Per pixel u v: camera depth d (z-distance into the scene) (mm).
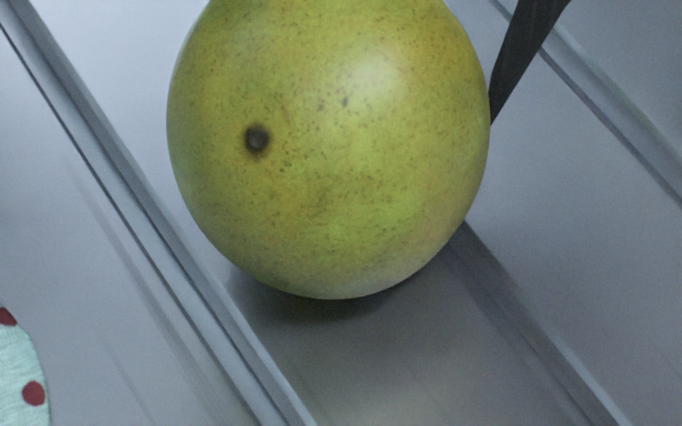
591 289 361
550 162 384
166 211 375
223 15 325
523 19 339
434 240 331
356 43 313
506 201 377
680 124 393
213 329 369
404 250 327
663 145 390
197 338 352
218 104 319
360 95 311
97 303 358
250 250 328
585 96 415
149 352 350
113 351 350
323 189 314
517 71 347
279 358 349
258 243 325
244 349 359
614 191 379
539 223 373
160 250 383
